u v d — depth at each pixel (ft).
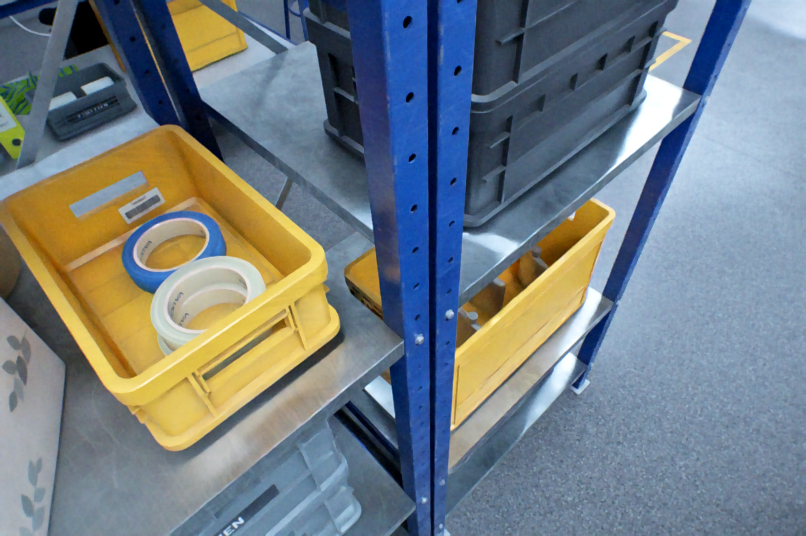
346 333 1.852
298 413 1.664
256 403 1.691
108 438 1.631
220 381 1.518
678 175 7.026
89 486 1.538
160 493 1.519
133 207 2.084
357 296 3.204
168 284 1.750
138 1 2.392
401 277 1.572
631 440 4.745
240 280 1.803
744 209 6.577
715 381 5.090
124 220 2.089
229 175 1.813
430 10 1.110
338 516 2.804
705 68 2.638
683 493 4.440
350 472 3.271
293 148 2.547
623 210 6.635
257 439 1.614
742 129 7.624
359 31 1.073
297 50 3.166
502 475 4.583
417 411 2.282
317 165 2.457
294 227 1.640
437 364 2.151
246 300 1.694
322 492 2.472
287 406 1.681
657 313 5.618
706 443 4.706
